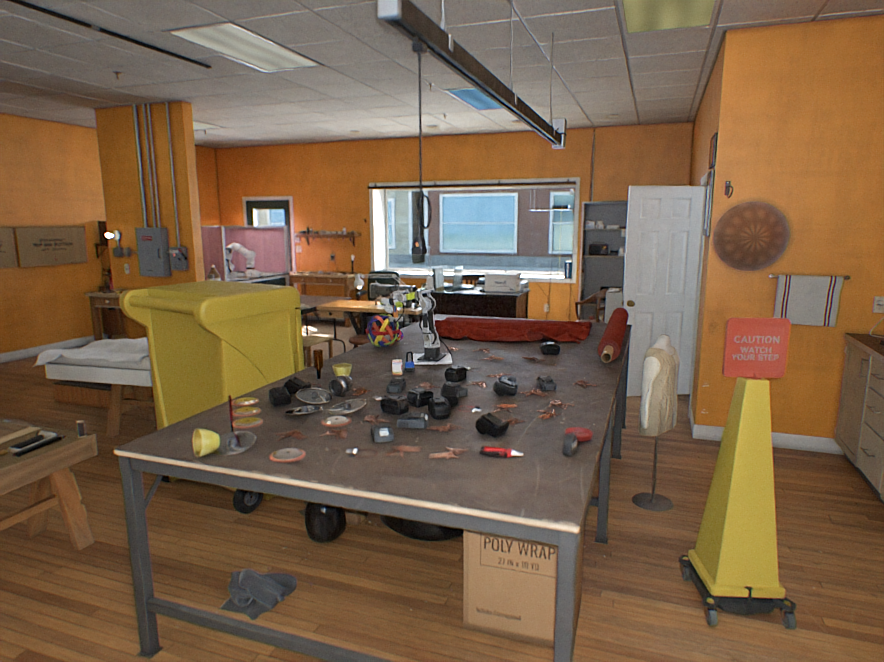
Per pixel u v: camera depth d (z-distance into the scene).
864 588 2.754
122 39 4.214
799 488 3.789
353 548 3.107
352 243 9.927
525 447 2.180
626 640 2.417
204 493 3.742
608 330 3.841
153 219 6.799
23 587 2.779
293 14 3.797
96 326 6.881
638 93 6.160
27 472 2.734
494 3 3.612
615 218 8.276
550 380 2.949
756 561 2.515
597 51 4.638
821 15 3.838
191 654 2.345
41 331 7.713
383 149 9.446
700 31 4.152
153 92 6.046
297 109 6.981
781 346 2.459
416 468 1.996
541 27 4.063
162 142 6.626
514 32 4.166
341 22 3.949
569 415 2.539
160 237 6.728
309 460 2.066
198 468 2.076
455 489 1.839
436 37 2.012
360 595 2.715
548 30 4.126
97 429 4.909
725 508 2.518
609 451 3.053
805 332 4.284
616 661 2.302
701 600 2.672
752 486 2.488
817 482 3.875
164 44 4.424
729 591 2.514
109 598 2.696
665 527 3.311
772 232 4.083
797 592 2.726
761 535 2.504
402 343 4.060
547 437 2.281
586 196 8.525
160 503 3.610
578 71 5.252
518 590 2.380
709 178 4.505
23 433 3.061
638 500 3.624
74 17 3.832
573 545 1.646
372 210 9.693
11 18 3.845
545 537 1.676
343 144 9.664
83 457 3.004
